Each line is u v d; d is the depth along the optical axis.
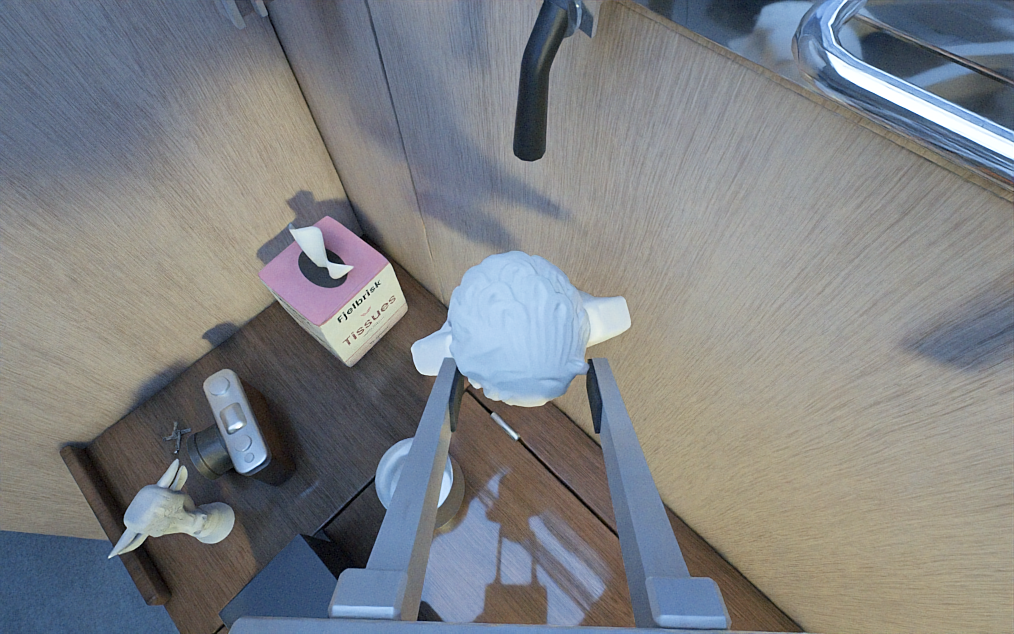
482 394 0.647
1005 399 0.196
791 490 0.358
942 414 0.222
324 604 0.442
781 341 0.265
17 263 0.452
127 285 0.543
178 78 0.454
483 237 0.459
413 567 0.131
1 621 1.212
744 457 0.376
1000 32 0.111
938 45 0.120
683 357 0.346
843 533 0.345
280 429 0.634
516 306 0.178
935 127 0.100
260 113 0.533
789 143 0.191
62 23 0.374
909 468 0.258
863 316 0.218
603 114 0.251
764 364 0.288
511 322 0.178
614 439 0.168
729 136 0.208
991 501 0.234
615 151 0.262
